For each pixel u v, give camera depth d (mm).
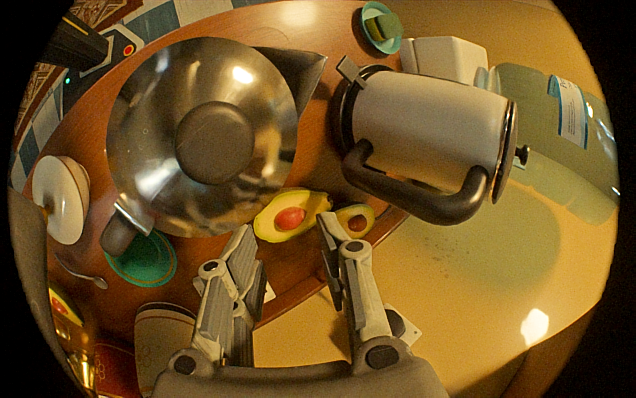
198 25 124
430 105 154
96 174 116
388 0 594
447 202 119
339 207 281
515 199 331
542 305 118
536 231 233
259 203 87
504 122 99
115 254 64
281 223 222
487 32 339
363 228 304
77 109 74
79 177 82
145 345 127
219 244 238
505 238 276
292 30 178
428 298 271
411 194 141
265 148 74
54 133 55
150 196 55
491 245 285
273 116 72
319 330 288
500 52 349
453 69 221
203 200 67
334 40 209
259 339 291
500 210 334
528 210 284
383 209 408
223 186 70
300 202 236
